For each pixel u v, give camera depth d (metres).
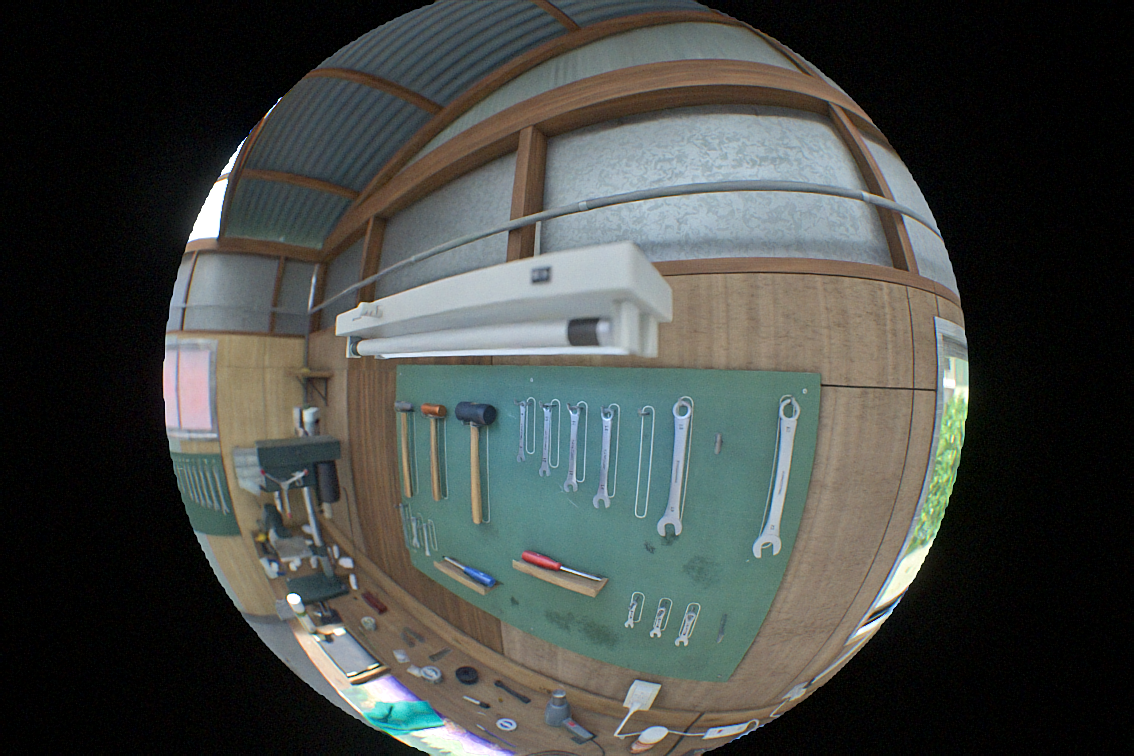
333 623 0.755
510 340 0.358
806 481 0.411
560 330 0.323
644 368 0.562
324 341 1.425
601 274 0.271
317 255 1.599
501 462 0.728
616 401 0.588
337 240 1.438
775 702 0.297
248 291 1.214
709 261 0.512
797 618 0.381
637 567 0.558
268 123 0.409
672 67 0.516
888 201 0.268
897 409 0.326
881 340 0.347
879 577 0.279
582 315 0.385
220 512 0.856
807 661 0.317
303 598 0.785
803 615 0.375
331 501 1.076
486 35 0.648
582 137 0.734
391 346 0.489
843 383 0.393
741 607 0.442
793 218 0.487
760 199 0.521
